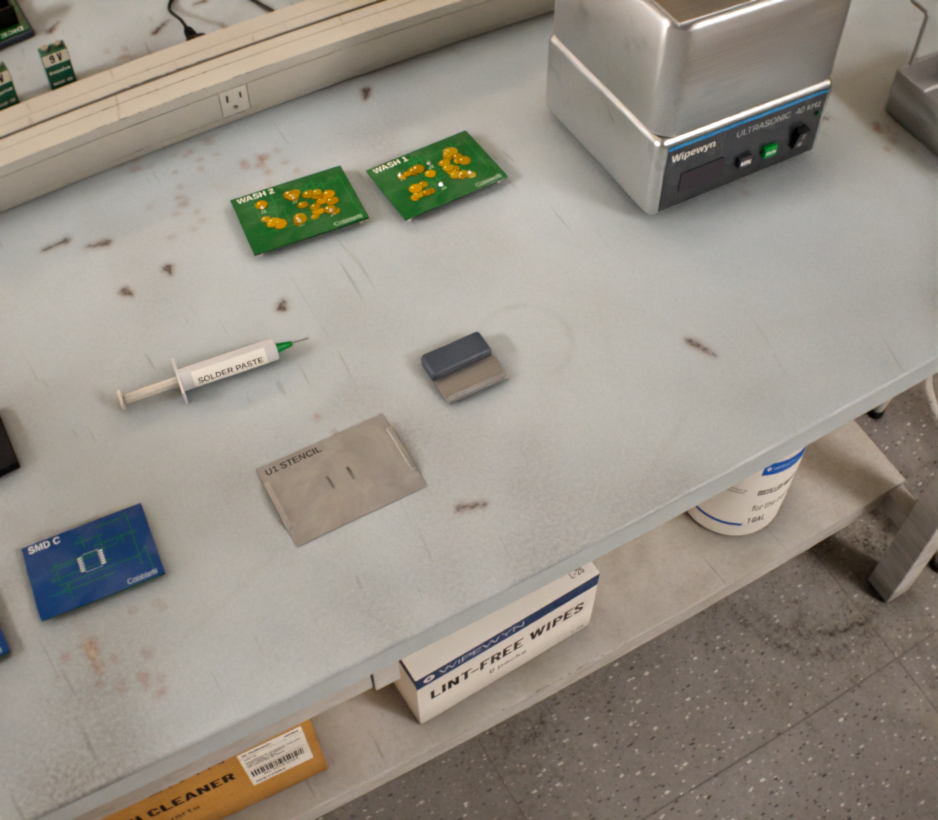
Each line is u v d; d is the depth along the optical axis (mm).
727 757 1569
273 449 803
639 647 1671
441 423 816
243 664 708
